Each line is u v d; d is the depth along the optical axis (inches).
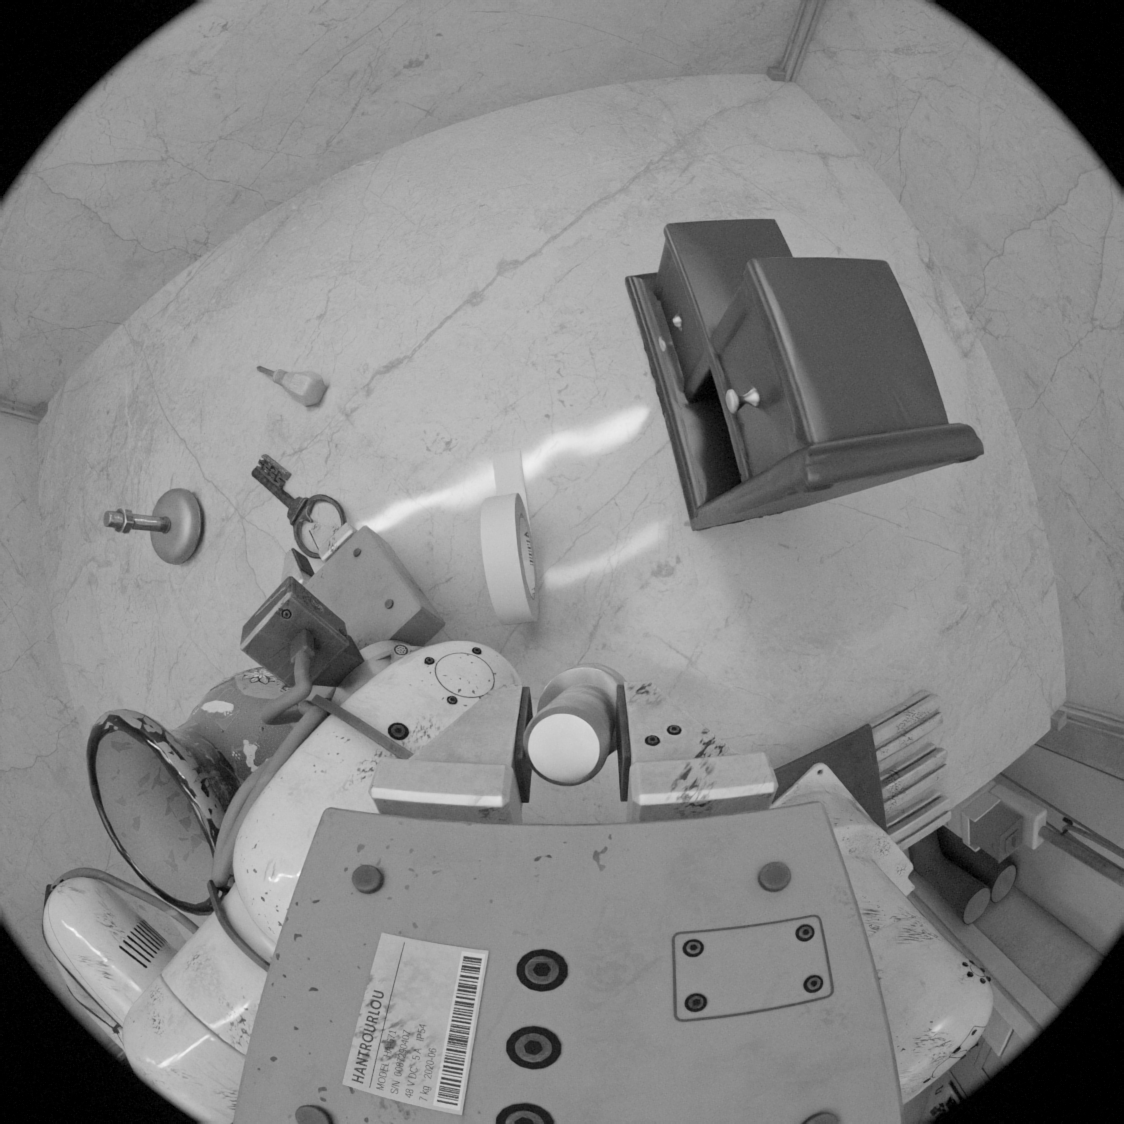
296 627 8.90
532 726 4.55
